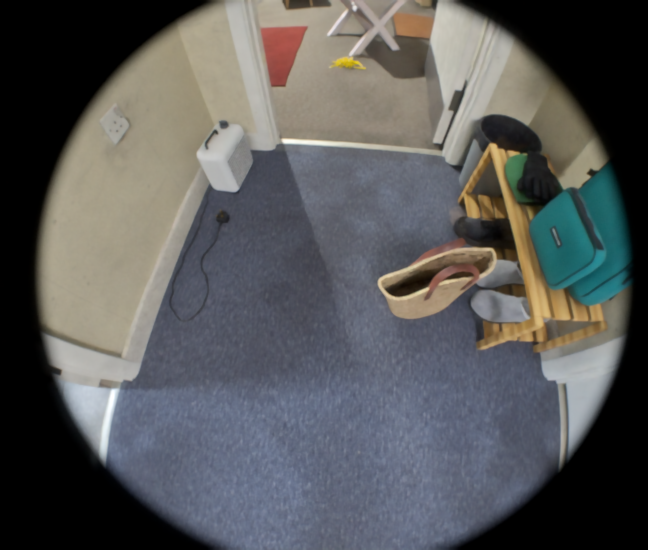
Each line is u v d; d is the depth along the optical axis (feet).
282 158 4.024
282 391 2.583
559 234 1.726
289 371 2.668
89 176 1.890
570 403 2.386
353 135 4.258
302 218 3.512
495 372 2.634
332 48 5.797
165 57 2.449
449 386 2.587
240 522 2.055
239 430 2.420
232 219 3.514
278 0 8.108
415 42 6.051
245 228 3.447
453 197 3.668
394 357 2.723
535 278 2.030
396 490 2.188
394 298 2.216
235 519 2.065
